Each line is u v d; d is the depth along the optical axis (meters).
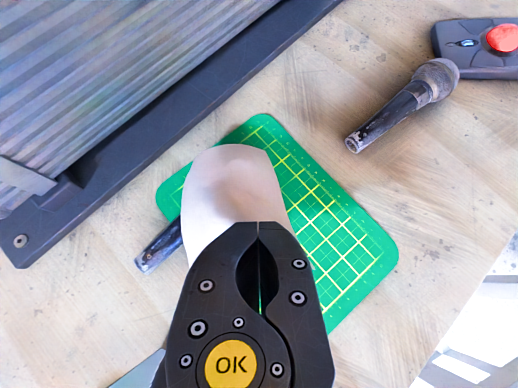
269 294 0.168
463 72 0.357
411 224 0.313
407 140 0.345
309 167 0.329
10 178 0.237
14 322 0.278
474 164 0.336
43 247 0.288
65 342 0.274
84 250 0.300
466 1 0.416
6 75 0.187
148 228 0.308
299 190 0.320
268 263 0.156
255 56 0.362
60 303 0.284
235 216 0.215
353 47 0.387
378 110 0.357
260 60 0.360
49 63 0.204
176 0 0.245
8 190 0.251
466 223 0.315
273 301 0.119
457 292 0.292
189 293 0.124
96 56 0.226
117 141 0.323
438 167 0.335
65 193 0.287
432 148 0.342
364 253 0.300
